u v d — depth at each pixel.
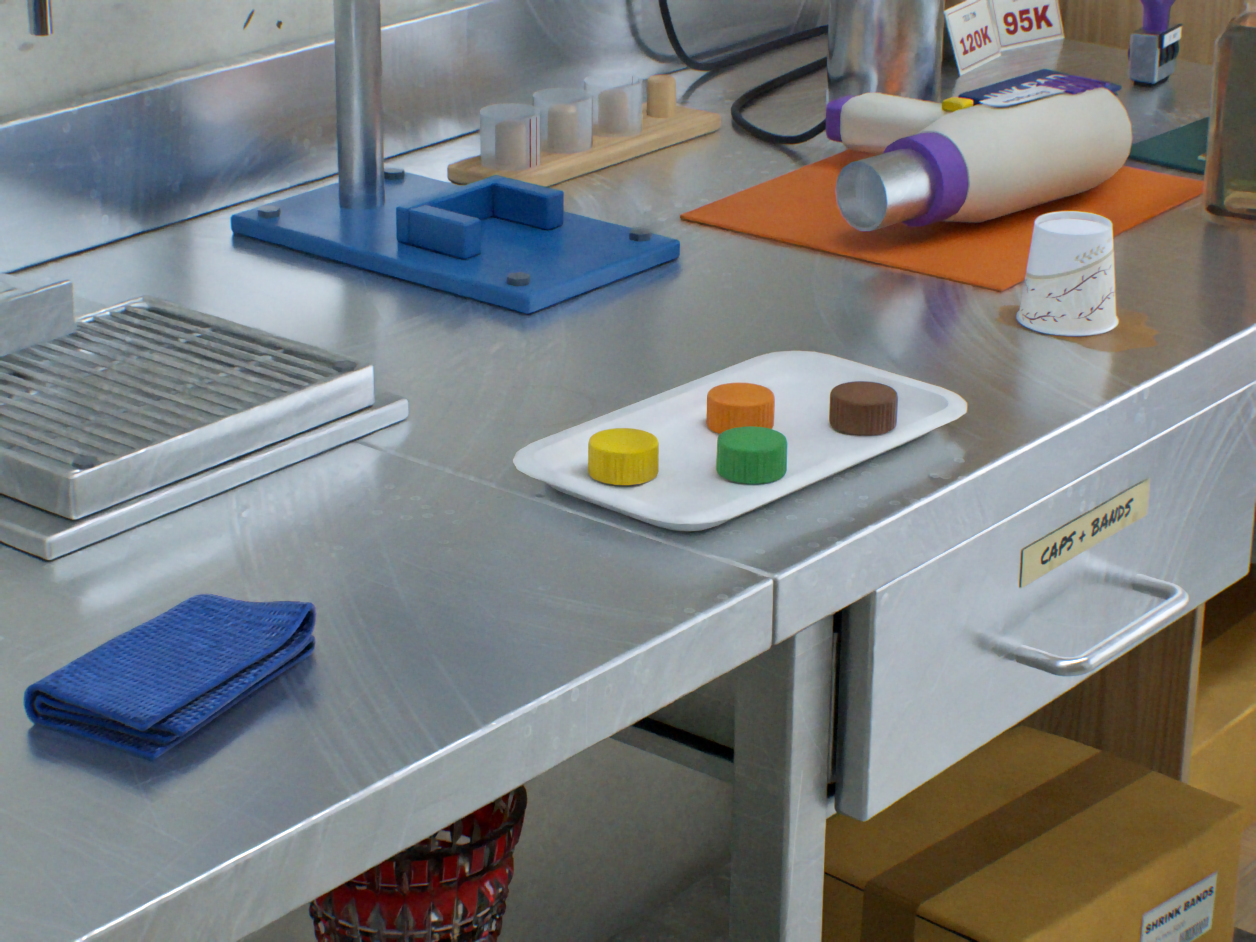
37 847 1.097
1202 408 1.630
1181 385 1.603
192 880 1.076
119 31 1.773
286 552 1.352
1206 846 2.217
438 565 1.340
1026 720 2.567
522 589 1.316
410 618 1.287
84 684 1.189
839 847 2.183
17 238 1.721
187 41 1.818
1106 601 1.613
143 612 1.290
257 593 1.310
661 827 2.447
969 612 1.496
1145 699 2.480
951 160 1.763
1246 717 2.621
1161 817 2.230
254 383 1.510
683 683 1.293
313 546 1.359
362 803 1.139
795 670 1.411
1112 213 1.844
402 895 1.891
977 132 1.780
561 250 1.735
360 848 1.145
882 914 2.129
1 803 1.128
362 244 1.743
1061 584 1.567
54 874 1.078
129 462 1.369
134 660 1.212
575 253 1.730
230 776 1.150
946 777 2.286
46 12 1.414
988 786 2.273
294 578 1.325
